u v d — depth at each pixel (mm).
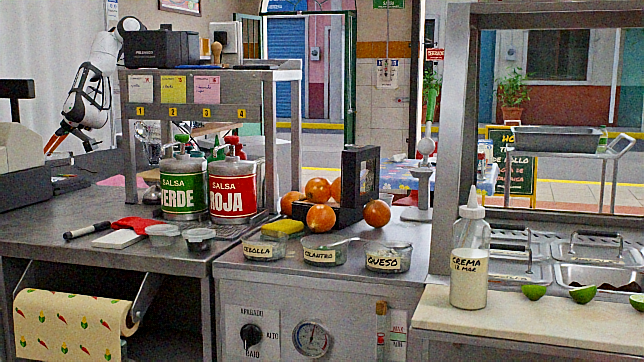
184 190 1558
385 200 1711
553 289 1123
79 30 3446
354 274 1202
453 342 1000
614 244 1409
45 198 1840
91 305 1310
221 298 1296
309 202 1581
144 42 1711
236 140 1538
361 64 5985
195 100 1674
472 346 1156
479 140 3647
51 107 3285
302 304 1244
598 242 1424
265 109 1631
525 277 1189
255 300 1273
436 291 1112
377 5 5848
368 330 1212
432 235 1211
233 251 1350
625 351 904
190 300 1993
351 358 1233
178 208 1565
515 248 1212
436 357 1181
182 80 1678
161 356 1846
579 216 1582
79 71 2554
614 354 908
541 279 1175
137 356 1846
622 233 1502
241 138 4036
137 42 1718
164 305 2025
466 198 1643
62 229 1529
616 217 1567
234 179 1512
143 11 4700
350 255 1323
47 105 3250
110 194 1946
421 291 1162
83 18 3478
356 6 5936
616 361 908
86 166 3083
